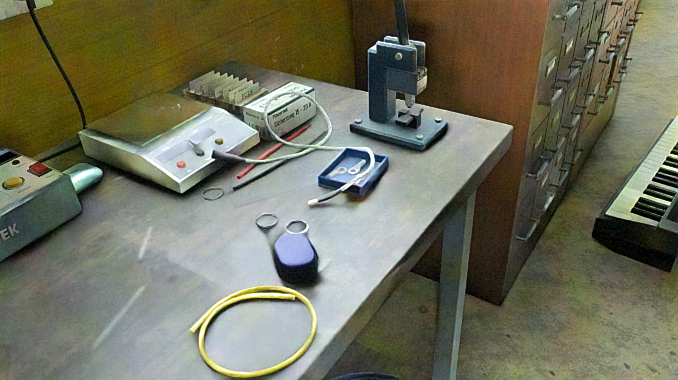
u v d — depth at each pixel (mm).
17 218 702
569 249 1992
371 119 950
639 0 2459
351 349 1414
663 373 1556
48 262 706
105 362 574
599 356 1612
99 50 996
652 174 2137
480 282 1778
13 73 884
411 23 1480
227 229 746
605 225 1942
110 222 769
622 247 1938
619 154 2492
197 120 909
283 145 923
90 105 1011
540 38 1316
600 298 1794
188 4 1130
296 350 576
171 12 1101
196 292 651
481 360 1617
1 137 896
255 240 725
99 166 892
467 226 1028
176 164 823
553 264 1932
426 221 742
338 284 652
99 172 844
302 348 571
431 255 1839
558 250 1990
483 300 1808
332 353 596
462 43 1428
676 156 2234
